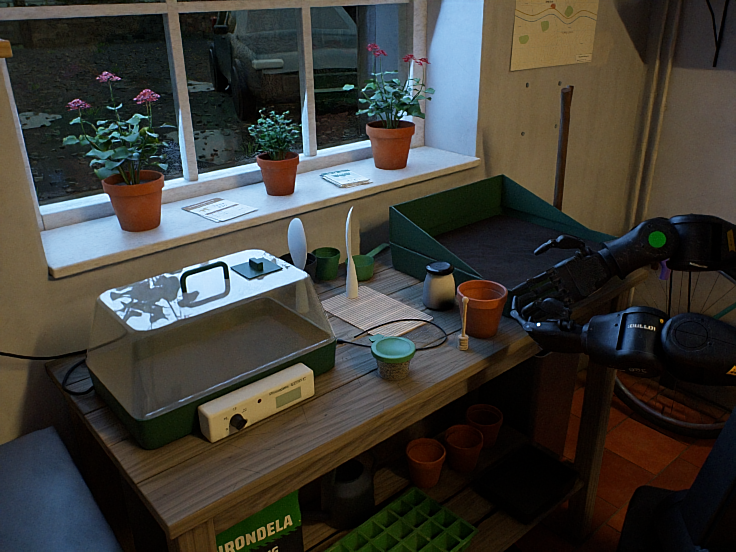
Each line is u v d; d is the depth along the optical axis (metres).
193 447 1.008
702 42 2.194
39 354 1.251
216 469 0.962
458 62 1.867
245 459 0.981
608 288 1.503
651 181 2.437
